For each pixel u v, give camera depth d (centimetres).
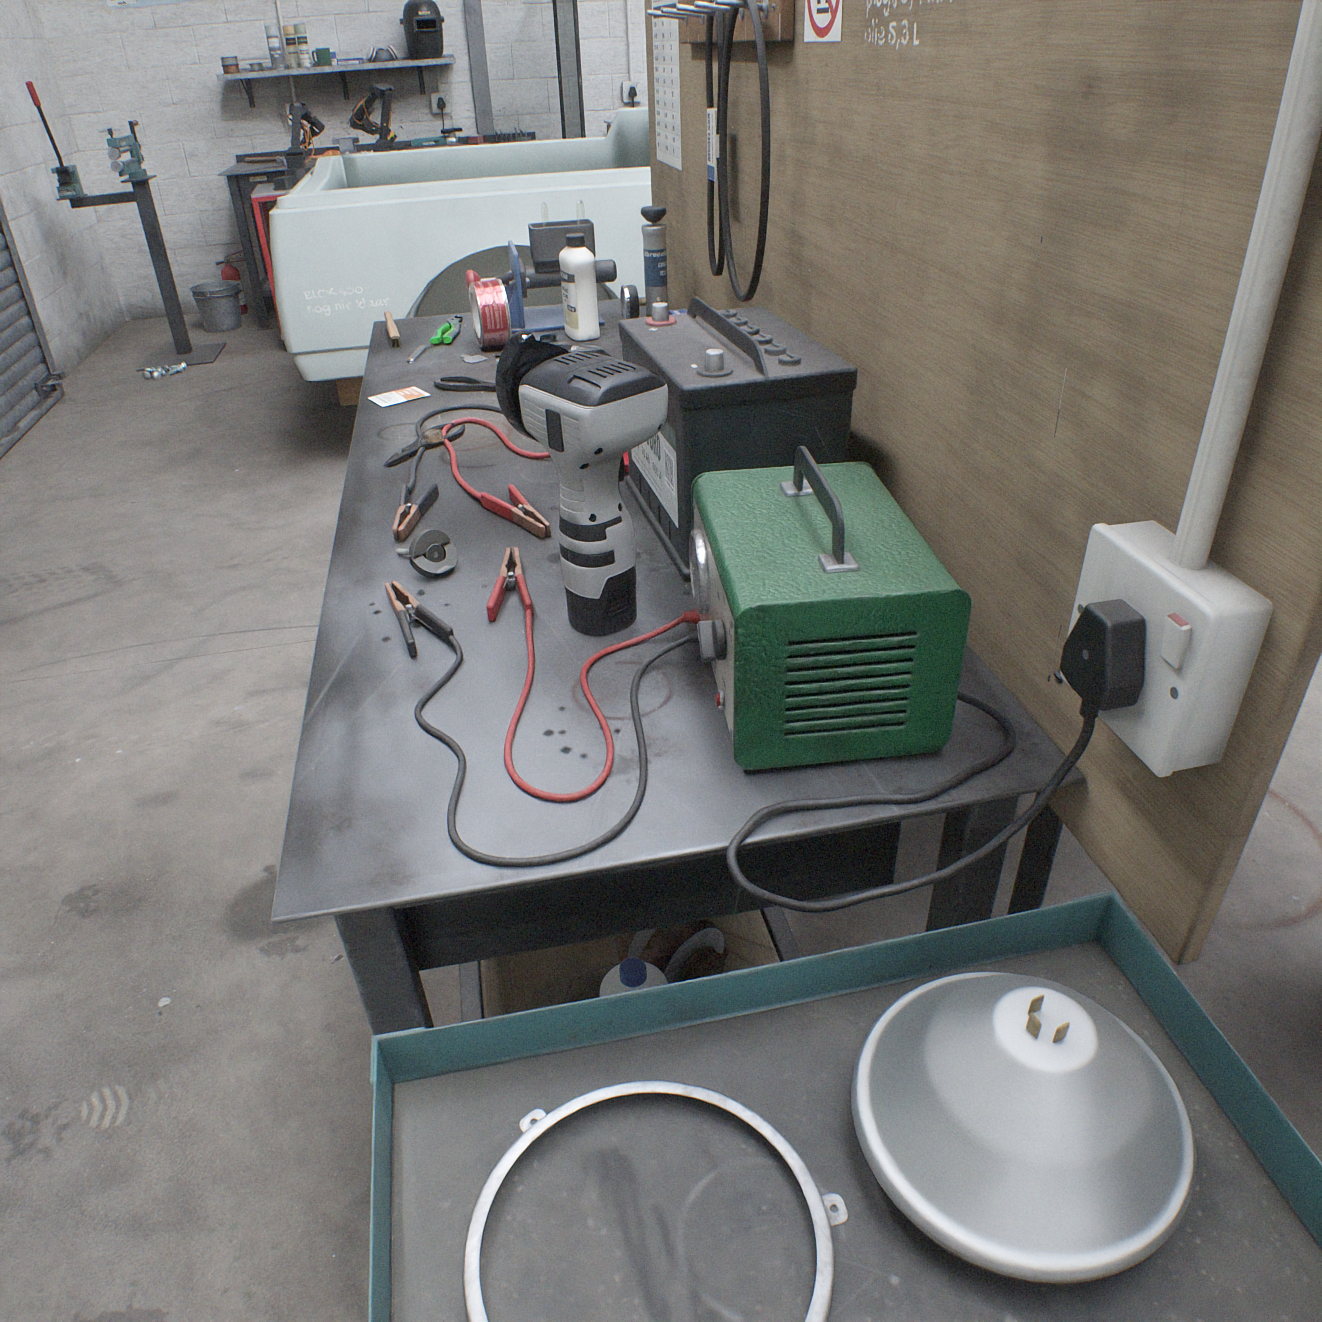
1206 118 49.8
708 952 134.3
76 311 521.0
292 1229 131.2
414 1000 72.7
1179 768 56.0
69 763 221.3
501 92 577.4
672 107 163.9
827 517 75.2
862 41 88.9
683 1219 48.9
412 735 77.6
